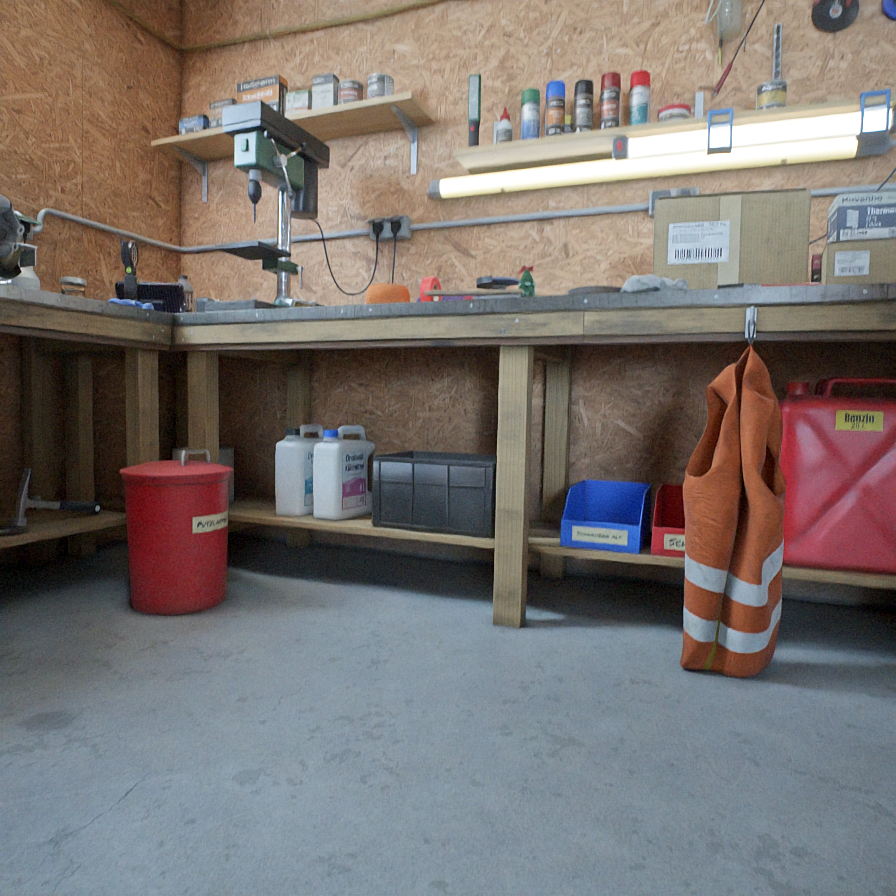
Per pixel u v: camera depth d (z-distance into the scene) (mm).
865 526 1508
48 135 2269
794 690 1371
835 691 1366
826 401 1528
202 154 2723
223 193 2779
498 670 1459
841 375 1947
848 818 931
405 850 856
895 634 1725
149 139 2687
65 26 2301
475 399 2398
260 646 1571
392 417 2531
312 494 2185
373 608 1887
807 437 1538
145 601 1780
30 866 800
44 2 2220
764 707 1290
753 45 1982
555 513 2240
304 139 2188
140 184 2658
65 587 2016
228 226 2778
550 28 2215
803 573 1528
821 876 811
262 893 771
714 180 2049
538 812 943
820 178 1936
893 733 1184
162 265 2790
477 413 2398
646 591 2114
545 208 2259
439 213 2409
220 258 2804
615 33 2135
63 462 2394
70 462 2357
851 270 1413
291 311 1900
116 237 2563
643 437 2179
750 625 1381
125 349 2022
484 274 2357
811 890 787
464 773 1043
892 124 1697
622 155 1964
